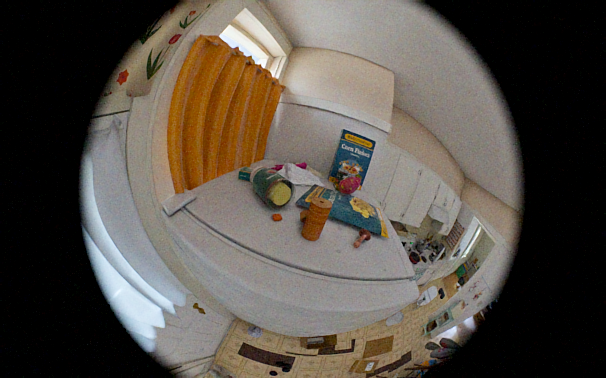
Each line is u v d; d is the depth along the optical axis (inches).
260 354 14.54
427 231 59.33
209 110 11.94
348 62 21.17
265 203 14.41
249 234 9.62
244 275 6.31
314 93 27.52
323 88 26.50
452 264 37.36
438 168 44.52
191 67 3.69
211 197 12.31
